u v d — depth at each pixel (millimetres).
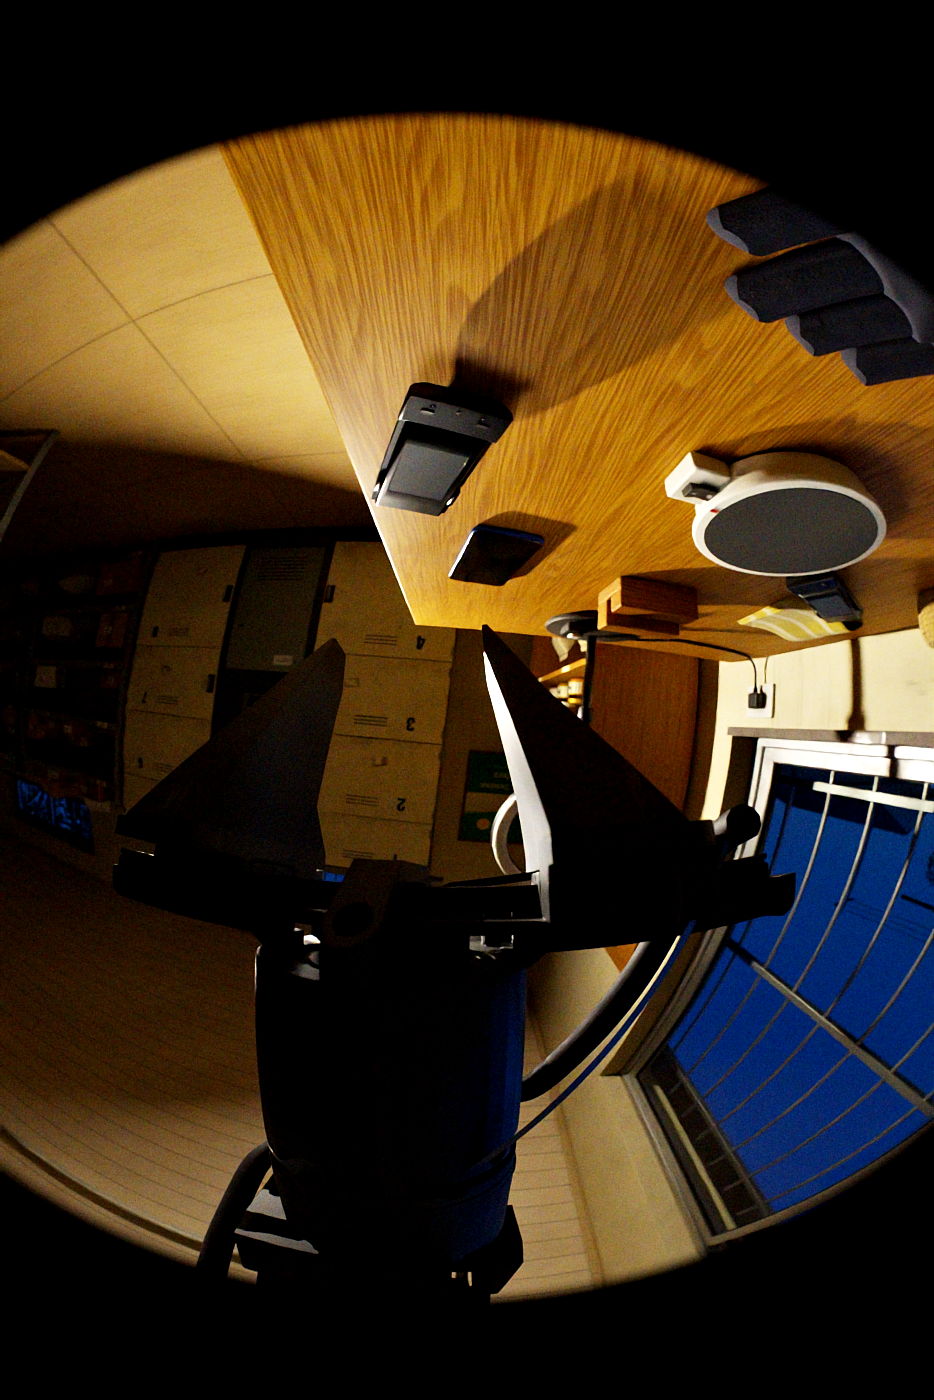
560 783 60
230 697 1663
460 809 2073
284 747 91
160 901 79
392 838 1618
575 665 1056
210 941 1877
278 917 63
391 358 132
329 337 113
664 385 122
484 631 107
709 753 850
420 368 140
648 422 157
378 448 223
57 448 715
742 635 545
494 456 225
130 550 1856
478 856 2062
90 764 2062
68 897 1744
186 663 1676
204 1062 859
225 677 1666
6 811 2212
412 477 216
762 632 504
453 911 70
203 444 952
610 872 53
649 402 139
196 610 1682
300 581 1665
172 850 76
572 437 189
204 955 1708
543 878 61
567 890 53
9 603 1844
